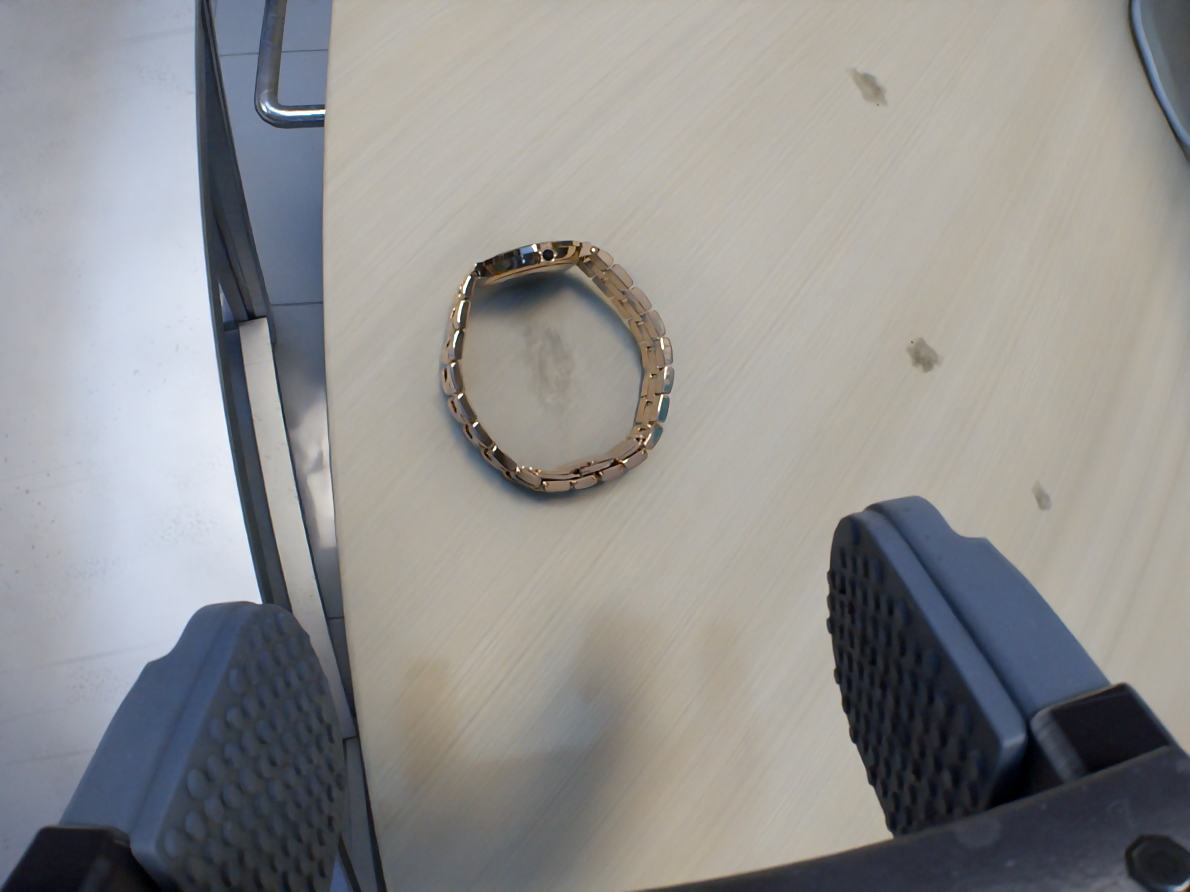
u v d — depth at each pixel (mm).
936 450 281
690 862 232
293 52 1027
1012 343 302
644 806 230
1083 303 322
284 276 989
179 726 75
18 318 261
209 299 288
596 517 238
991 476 288
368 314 225
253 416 826
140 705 77
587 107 256
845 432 269
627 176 257
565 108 254
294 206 1003
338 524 216
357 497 218
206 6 340
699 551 247
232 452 285
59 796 242
